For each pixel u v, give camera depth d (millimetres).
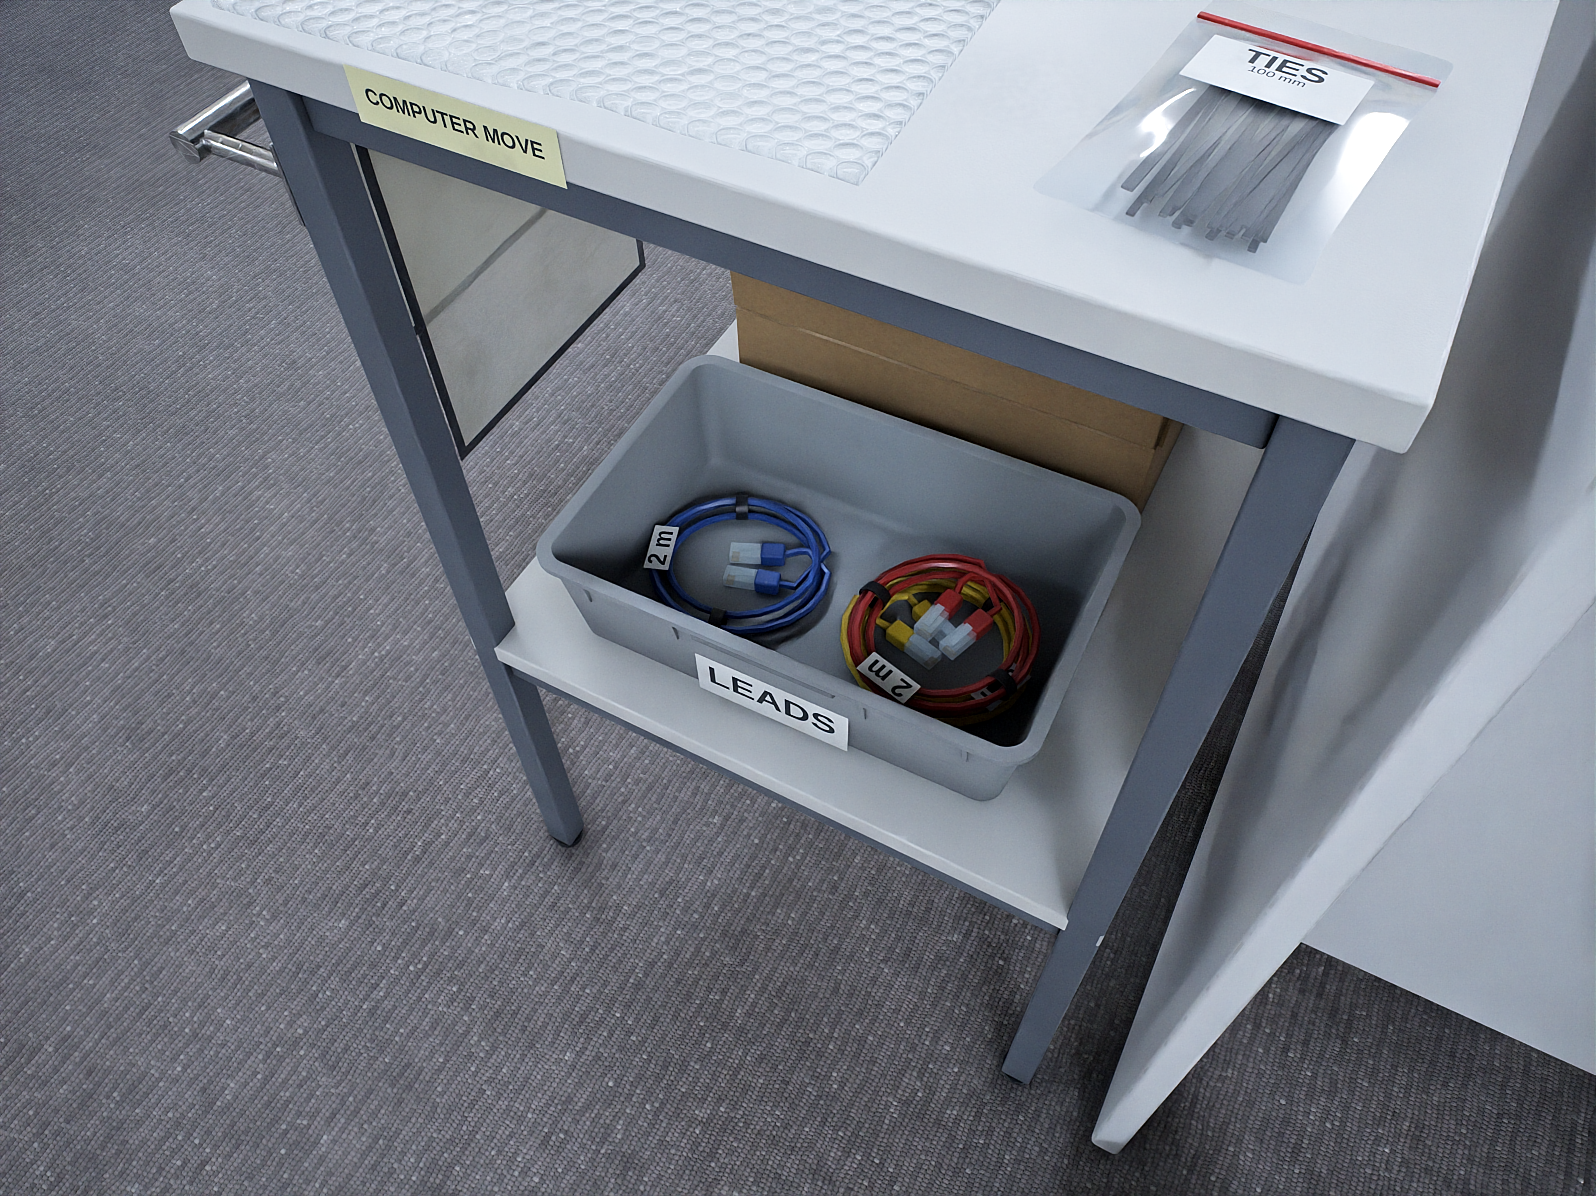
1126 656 758
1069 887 667
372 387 601
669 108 400
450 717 1089
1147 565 801
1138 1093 745
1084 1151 864
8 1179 864
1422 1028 911
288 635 1146
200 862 1008
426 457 631
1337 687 582
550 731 886
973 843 684
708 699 744
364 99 428
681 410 799
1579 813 657
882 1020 921
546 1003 933
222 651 1136
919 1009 926
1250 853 645
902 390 791
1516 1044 903
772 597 785
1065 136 387
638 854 1006
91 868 1006
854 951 954
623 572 792
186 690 1111
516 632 776
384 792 1044
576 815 988
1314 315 334
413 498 1248
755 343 827
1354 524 818
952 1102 885
